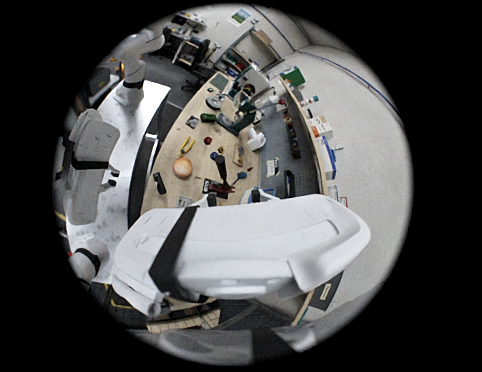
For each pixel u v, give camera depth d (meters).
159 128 0.789
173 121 1.217
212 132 0.626
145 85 0.300
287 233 0.052
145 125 0.350
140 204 0.868
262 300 0.456
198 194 0.517
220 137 0.669
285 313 0.282
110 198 0.228
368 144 0.232
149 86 0.322
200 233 0.057
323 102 0.498
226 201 0.638
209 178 0.575
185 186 0.473
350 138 0.342
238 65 1.399
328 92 0.440
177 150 0.459
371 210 0.198
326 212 0.055
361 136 0.270
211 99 0.604
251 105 0.511
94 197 0.072
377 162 0.186
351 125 0.324
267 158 0.860
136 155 0.329
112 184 0.120
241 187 0.749
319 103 0.532
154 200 0.363
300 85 0.704
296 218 0.059
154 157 1.035
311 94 0.594
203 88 0.602
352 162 0.336
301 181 0.580
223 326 0.216
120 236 0.230
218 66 1.436
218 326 0.212
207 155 0.583
